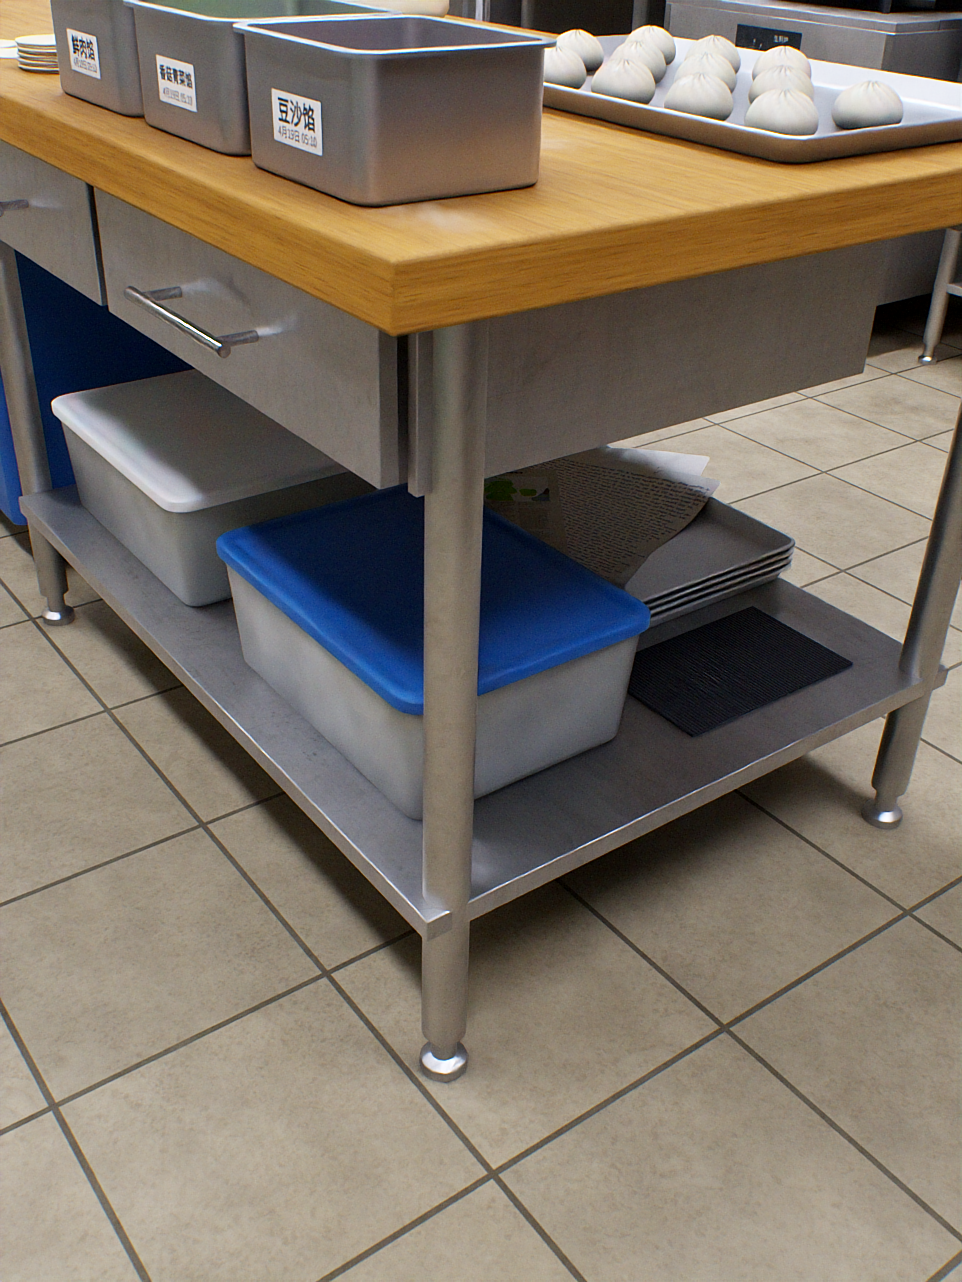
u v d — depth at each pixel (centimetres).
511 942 142.0
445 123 88.0
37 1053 127.2
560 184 96.4
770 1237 112.2
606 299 95.4
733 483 249.6
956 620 206.1
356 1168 117.0
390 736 136.4
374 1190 115.1
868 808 161.7
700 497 177.2
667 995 135.9
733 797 165.2
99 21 113.4
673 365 102.9
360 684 135.8
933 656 147.6
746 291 104.2
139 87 113.9
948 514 138.6
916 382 302.1
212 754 170.1
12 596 204.5
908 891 150.9
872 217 102.1
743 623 158.2
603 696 144.1
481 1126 121.2
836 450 265.3
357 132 85.5
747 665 149.9
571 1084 125.7
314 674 146.3
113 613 200.8
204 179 95.0
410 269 78.2
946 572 141.8
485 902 116.5
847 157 108.6
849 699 144.9
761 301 105.8
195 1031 130.1
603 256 87.0
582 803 127.5
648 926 144.7
